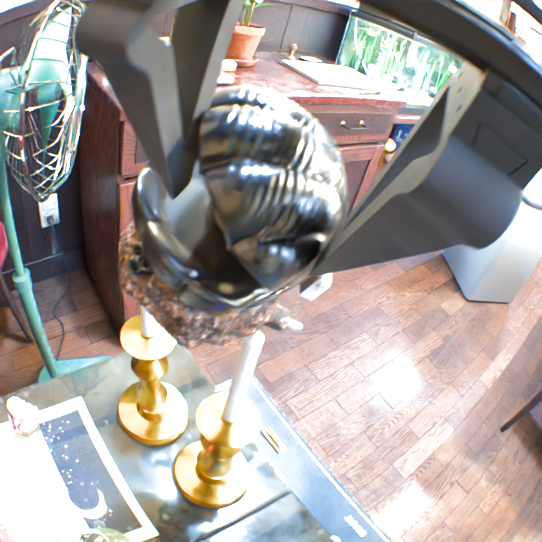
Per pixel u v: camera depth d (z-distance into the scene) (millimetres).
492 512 968
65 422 408
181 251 144
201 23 100
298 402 1219
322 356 1370
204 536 354
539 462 1132
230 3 95
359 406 1248
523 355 1578
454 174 64
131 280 165
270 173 117
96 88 767
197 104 115
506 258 1573
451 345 1533
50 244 1253
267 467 435
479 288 1699
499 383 1425
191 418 462
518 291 1769
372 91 1071
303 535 374
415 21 54
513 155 60
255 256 124
